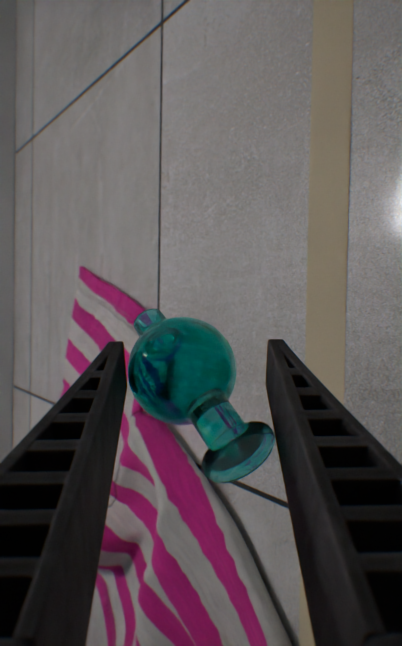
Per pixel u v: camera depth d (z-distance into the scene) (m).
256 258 0.296
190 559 0.316
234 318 0.312
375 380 0.230
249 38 0.302
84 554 0.090
